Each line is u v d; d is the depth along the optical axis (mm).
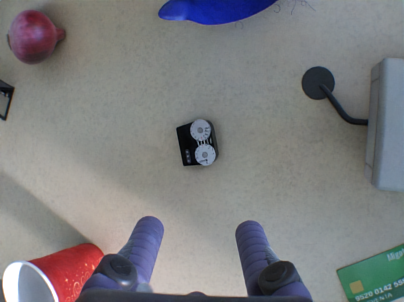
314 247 324
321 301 326
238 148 341
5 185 451
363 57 296
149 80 365
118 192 389
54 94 408
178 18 274
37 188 430
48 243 433
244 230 149
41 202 430
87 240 411
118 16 371
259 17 323
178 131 341
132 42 368
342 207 313
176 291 377
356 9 293
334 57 304
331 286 321
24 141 431
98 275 103
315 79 310
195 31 344
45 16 366
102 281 99
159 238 145
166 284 380
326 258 321
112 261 108
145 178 377
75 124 401
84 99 394
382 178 210
